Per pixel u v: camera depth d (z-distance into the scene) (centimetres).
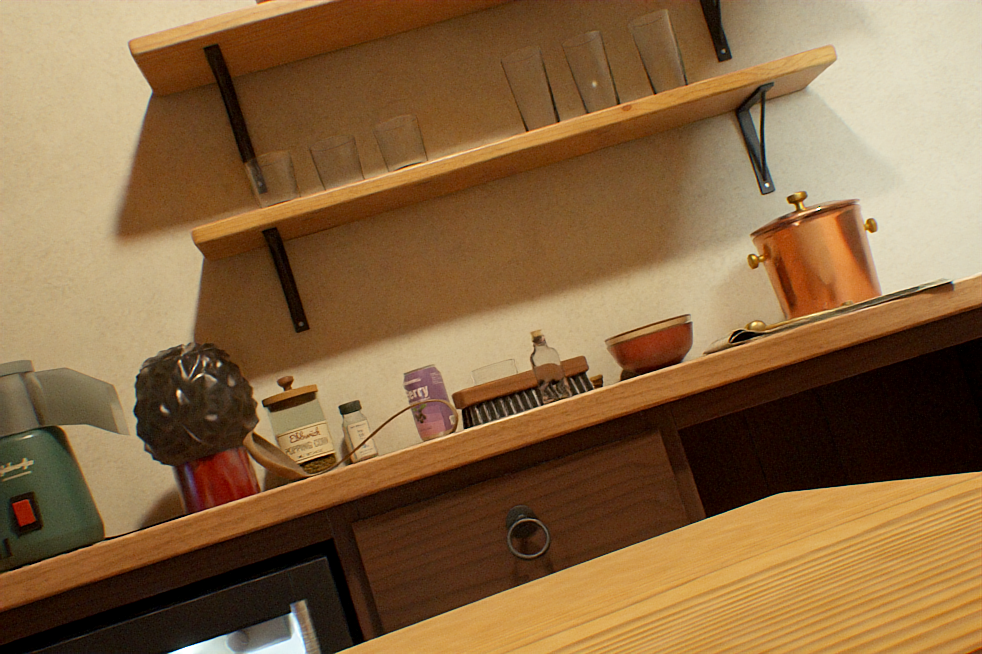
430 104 245.1
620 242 245.7
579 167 246.2
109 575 176.0
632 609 81.9
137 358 237.2
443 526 181.3
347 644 177.5
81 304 237.3
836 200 227.1
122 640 175.4
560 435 185.5
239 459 213.0
